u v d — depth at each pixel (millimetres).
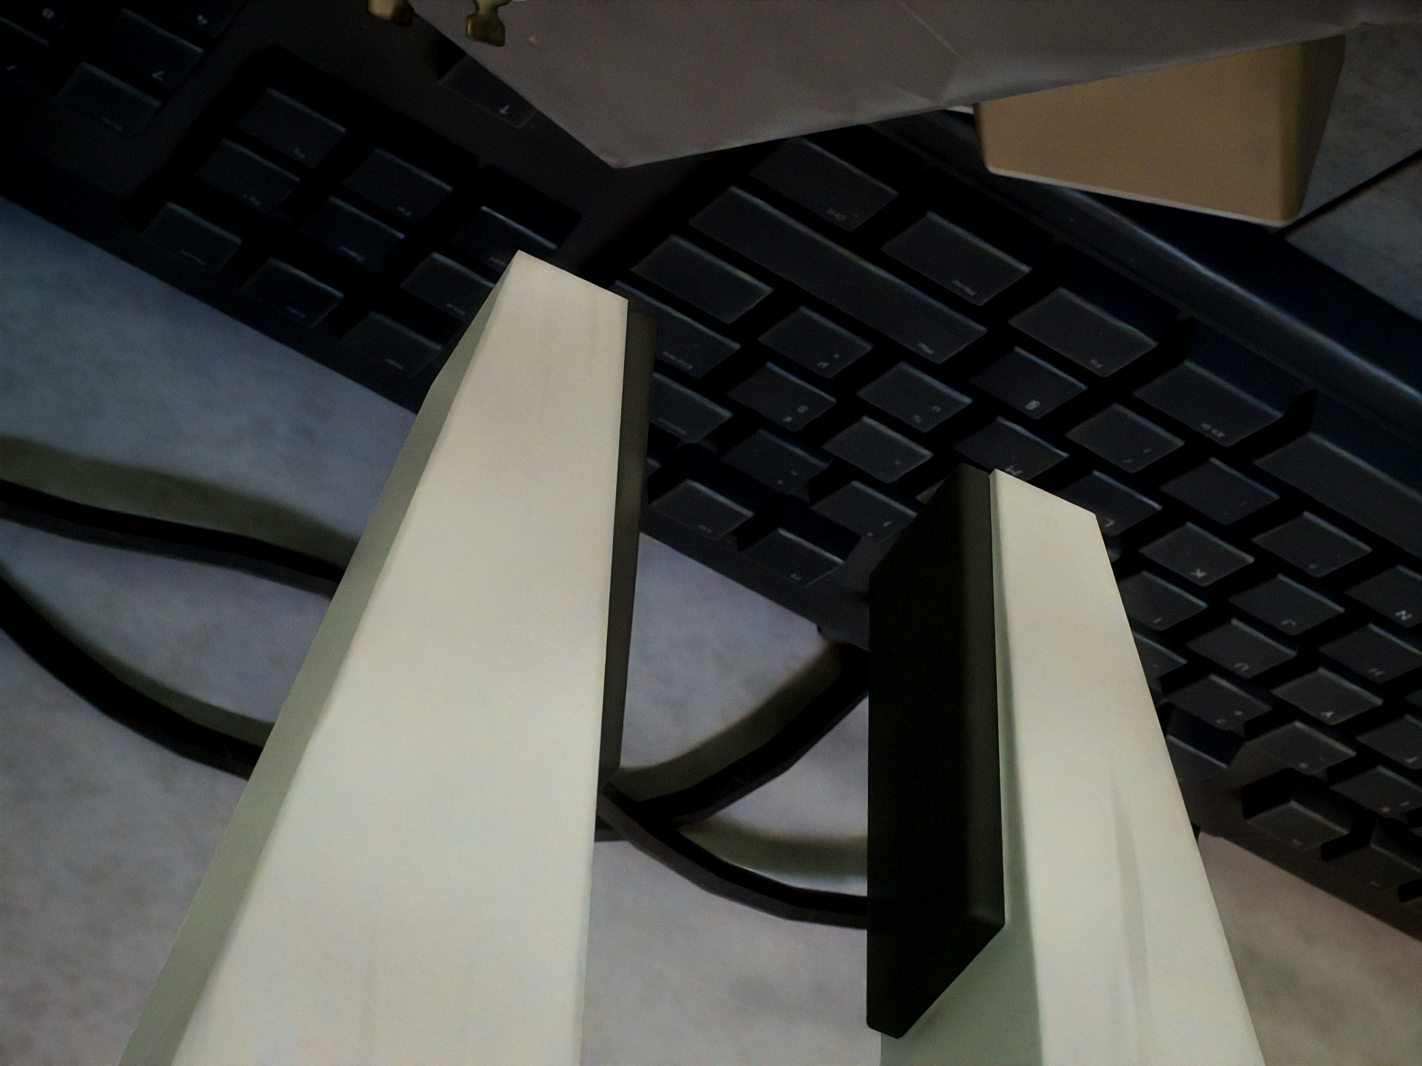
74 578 608
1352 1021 706
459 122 518
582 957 135
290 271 558
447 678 143
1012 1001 150
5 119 554
